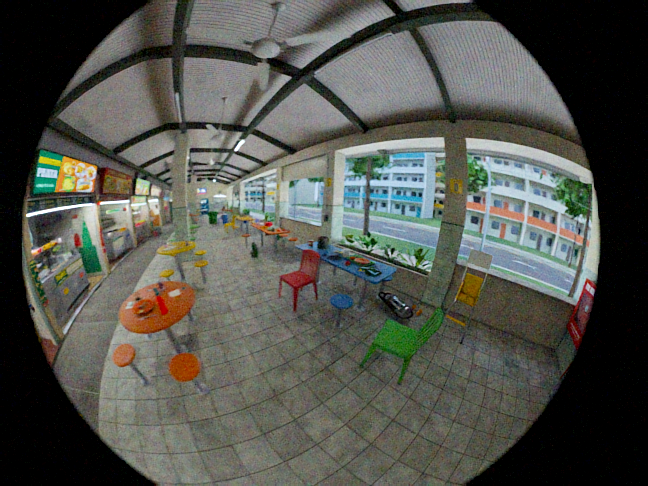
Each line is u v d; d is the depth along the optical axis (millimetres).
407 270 2707
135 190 3962
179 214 3371
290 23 705
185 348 1291
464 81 757
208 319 1895
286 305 2473
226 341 1591
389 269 2150
